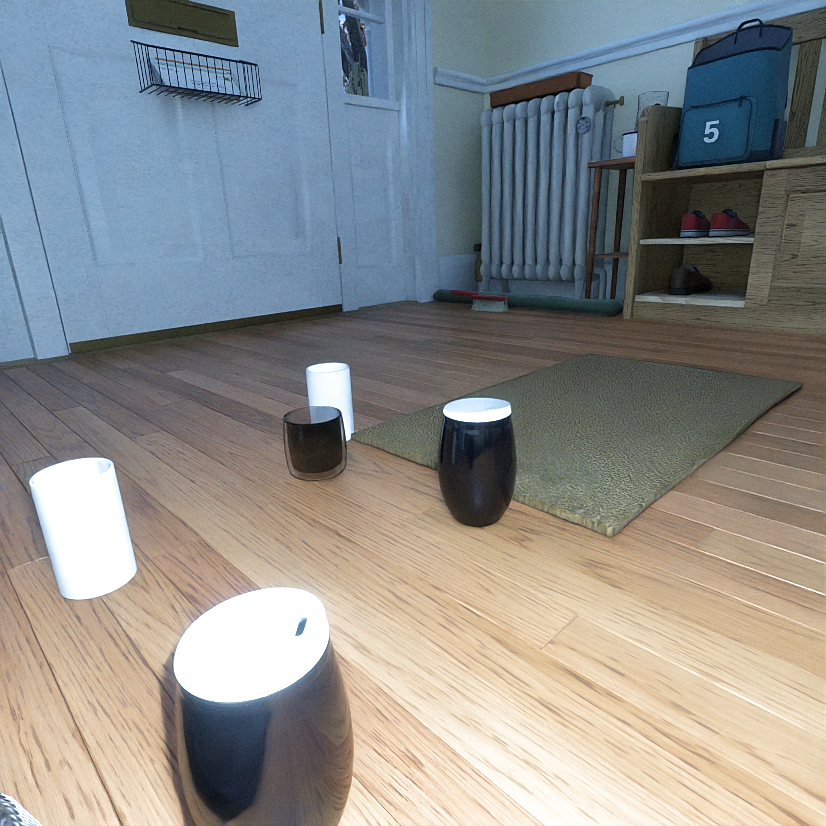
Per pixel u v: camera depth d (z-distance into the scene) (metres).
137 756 0.363
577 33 2.239
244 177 1.911
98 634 0.478
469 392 1.136
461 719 0.380
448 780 0.338
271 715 0.245
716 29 1.892
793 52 1.770
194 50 1.719
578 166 2.169
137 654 0.453
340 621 0.481
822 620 0.458
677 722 0.371
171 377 1.365
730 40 1.731
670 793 0.326
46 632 0.483
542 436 0.853
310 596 0.292
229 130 1.845
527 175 2.267
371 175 2.328
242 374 1.366
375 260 2.441
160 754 0.364
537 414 0.954
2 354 1.577
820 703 0.381
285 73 1.934
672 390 1.055
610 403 0.995
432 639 0.456
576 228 2.239
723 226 1.716
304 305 2.174
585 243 2.170
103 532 0.519
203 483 0.765
